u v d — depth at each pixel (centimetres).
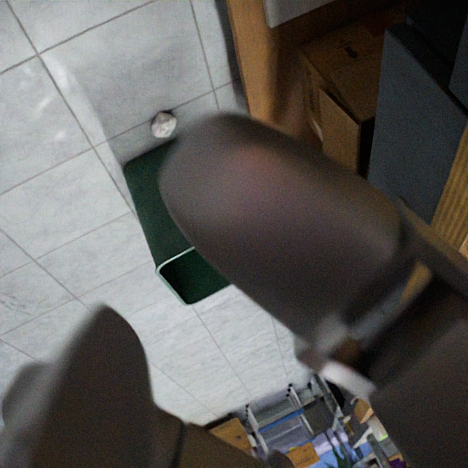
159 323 217.6
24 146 111.4
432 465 6.9
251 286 7.7
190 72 116.3
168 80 115.3
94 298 177.8
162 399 308.1
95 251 155.9
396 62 36.2
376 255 7.3
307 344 8.1
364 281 7.4
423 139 38.0
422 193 42.4
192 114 127.7
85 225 143.8
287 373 393.8
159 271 119.3
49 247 144.2
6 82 96.4
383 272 7.5
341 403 203.8
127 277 176.3
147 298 194.9
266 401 446.6
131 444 5.4
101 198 137.7
